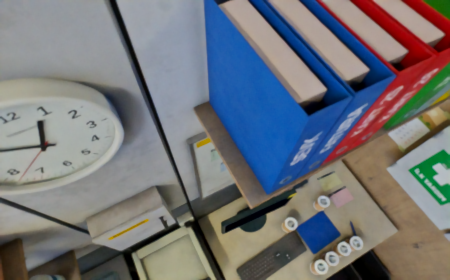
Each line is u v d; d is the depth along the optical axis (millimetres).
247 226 1755
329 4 444
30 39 384
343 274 2319
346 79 370
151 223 1069
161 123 712
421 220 1582
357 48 395
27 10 354
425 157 1215
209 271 1483
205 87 675
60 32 396
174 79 596
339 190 1889
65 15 381
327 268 1569
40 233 874
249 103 473
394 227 1778
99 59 464
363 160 1812
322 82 380
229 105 579
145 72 539
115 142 609
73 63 446
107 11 405
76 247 1131
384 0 451
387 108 495
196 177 1092
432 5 484
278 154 454
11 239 815
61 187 720
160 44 501
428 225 1552
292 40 401
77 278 1075
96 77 491
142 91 583
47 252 1025
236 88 499
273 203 1477
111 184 840
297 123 354
